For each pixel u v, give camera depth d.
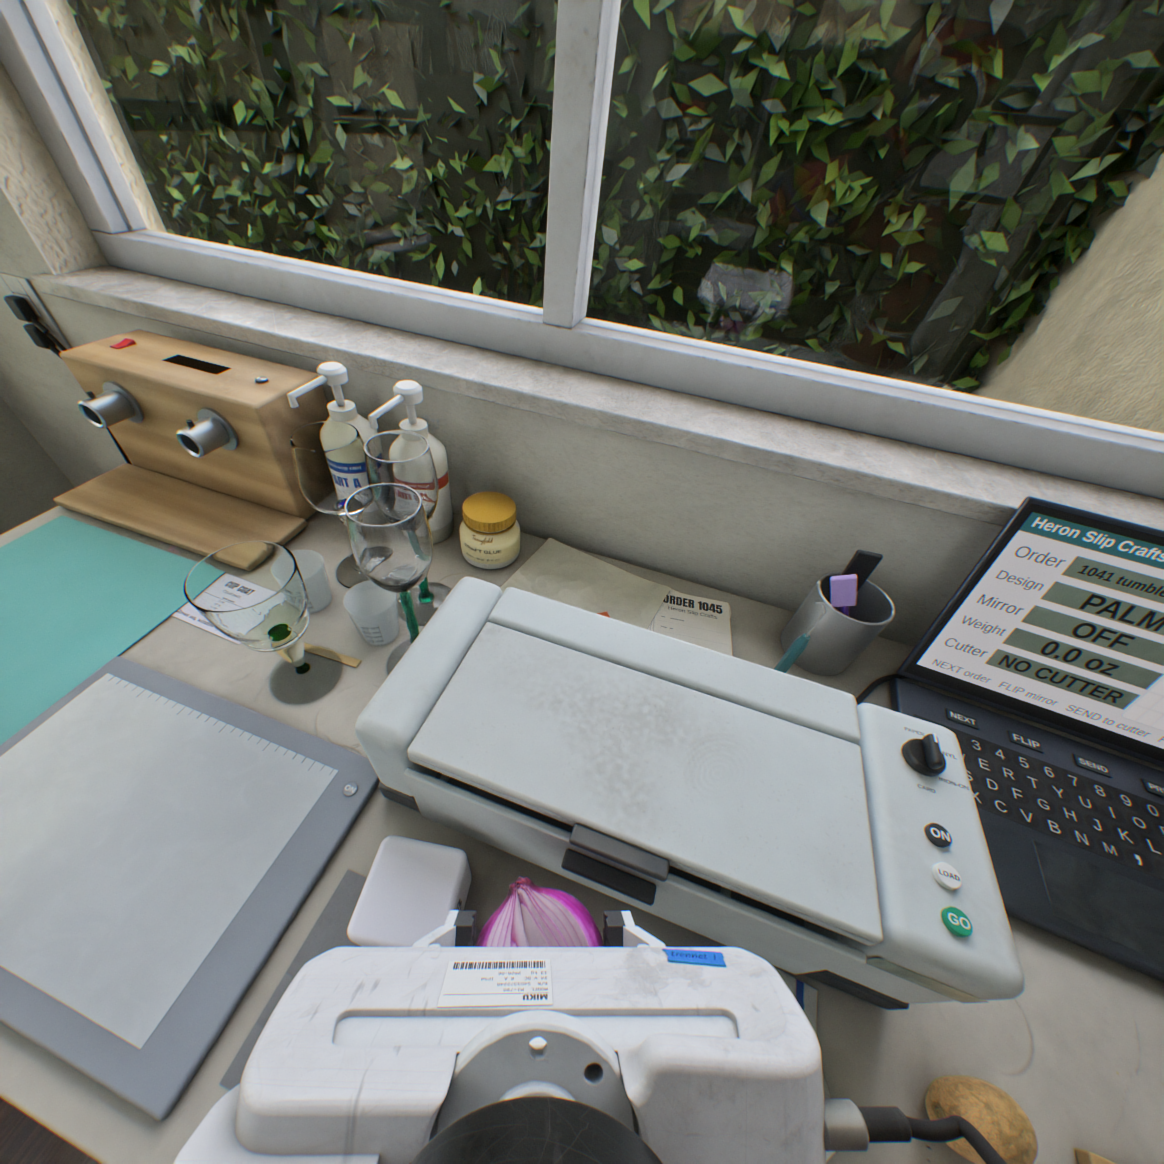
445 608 0.383
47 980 0.302
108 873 0.344
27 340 0.783
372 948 0.201
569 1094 0.142
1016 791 0.439
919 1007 0.336
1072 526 0.414
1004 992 0.242
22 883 0.335
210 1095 0.280
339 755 0.418
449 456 0.648
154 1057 0.282
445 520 0.622
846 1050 0.317
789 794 0.298
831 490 0.503
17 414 0.952
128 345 0.596
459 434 0.617
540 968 0.189
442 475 0.576
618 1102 0.142
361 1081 0.139
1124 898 0.382
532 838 0.307
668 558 0.641
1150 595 0.414
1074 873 0.392
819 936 0.262
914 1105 0.302
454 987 0.178
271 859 0.358
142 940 0.319
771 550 0.578
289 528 0.612
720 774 0.304
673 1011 0.170
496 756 0.300
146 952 0.315
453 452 0.641
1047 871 0.392
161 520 0.602
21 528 0.594
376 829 0.387
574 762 0.301
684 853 0.269
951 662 0.496
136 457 0.665
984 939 0.252
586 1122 0.108
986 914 0.260
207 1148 0.132
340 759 0.416
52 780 0.384
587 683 0.344
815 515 0.529
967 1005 0.339
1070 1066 0.321
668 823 0.280
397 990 0.176
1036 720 0.491
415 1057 0.147
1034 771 0.455
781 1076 0.137
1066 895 0.380
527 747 0.306
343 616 0.539
